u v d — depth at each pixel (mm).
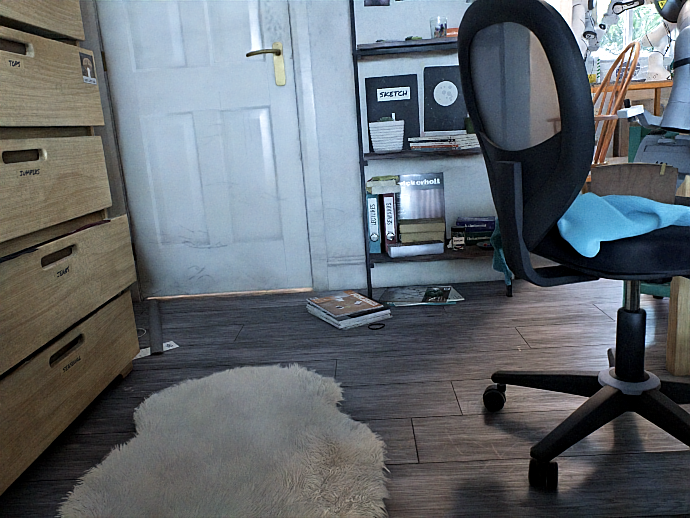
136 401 1602
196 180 2476
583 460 1183
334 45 2322
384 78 2333
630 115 1174
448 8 2277
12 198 1231
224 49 2344
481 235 2284
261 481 1114
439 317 2097
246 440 1280
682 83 1176
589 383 1246
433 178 2422
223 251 2536
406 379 1614
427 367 1682
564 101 871
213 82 2373
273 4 2296
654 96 5321
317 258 2510
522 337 1856
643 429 1279
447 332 1945
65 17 1505
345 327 2046
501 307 2156
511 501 1074
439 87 2344
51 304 1285
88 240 1474
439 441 1292
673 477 1108
